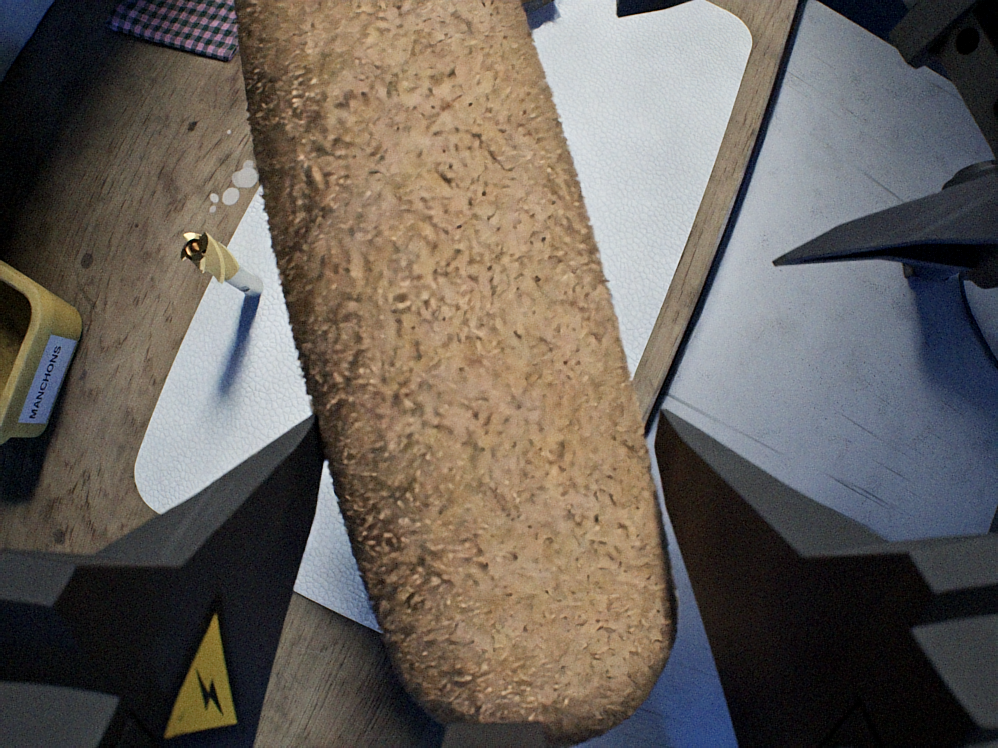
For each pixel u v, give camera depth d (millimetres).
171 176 364
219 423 349
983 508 431
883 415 435
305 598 344
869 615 57
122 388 351
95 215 361
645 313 361
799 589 72
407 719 339
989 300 448
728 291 439
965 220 101
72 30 374
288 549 106
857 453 431
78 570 51
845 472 430
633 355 359
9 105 367
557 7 380
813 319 439
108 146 366
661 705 410
